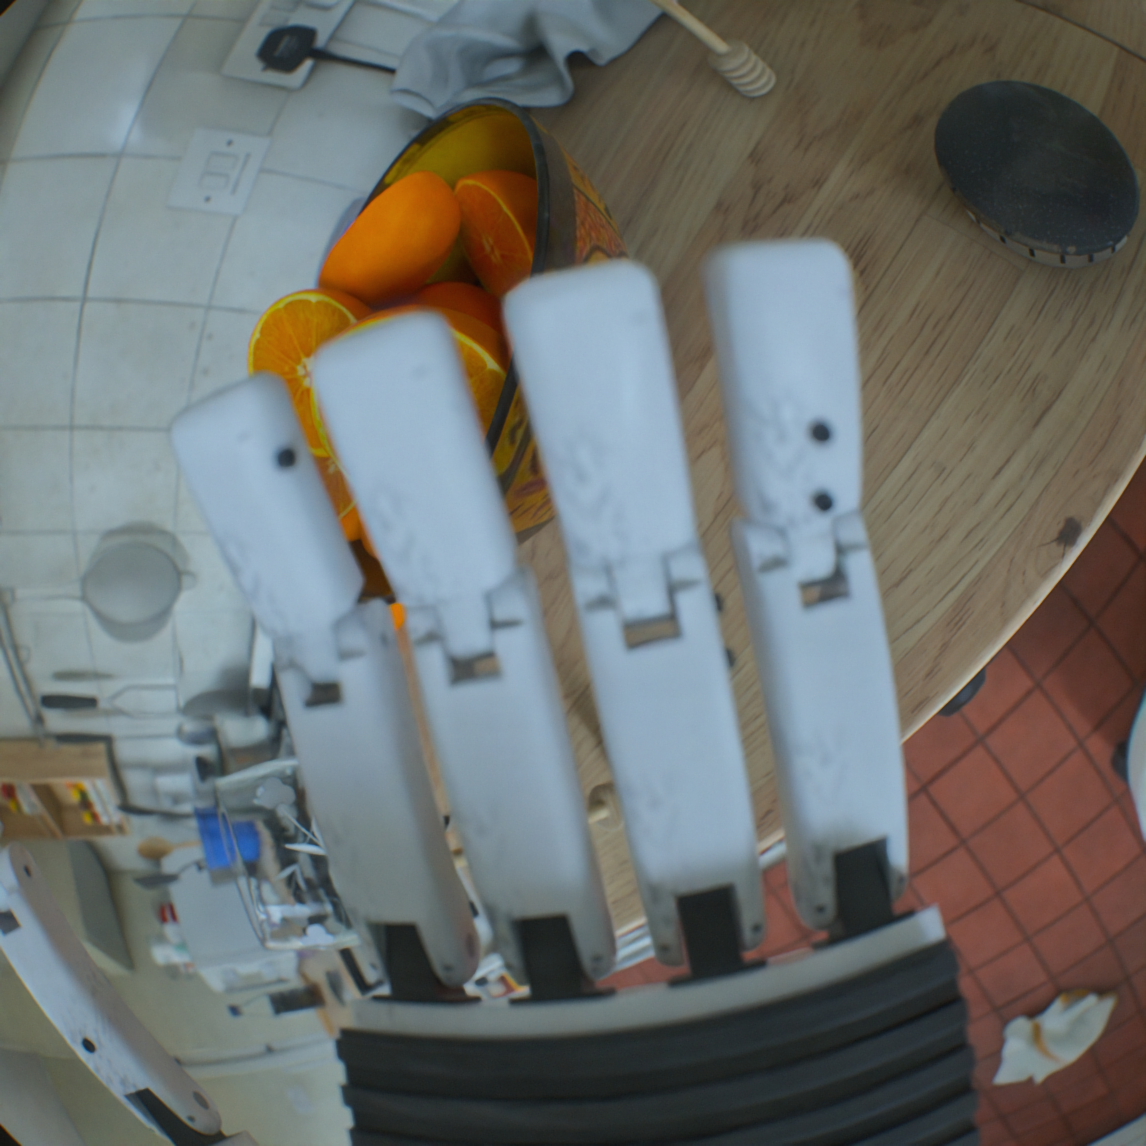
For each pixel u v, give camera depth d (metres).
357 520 0.212
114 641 0.621
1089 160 0.071
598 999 0.051
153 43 0.179
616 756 0.061
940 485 0.145
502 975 1.974
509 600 0.063
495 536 0.058
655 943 0.059
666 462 0.054
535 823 0.060
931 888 0.851
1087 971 0.520
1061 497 0.116
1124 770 0.503
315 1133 1.245
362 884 0.061
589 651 0.062
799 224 0.172
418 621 0.064
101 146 0.230
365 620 0.065
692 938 0.058
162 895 0.910
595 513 0.056
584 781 0.258
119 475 0.487
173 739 0.829
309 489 0.057
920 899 0.867
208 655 0.758
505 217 0.179
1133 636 0.602
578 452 0.052
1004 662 0.798
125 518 0.526
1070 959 0.565
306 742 0.062
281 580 0.057
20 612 0.474
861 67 0.136
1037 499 0.122
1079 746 0.667
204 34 0.209
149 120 0.247
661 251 0.220
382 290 0.196
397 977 0.059
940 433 0.144
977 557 0.137
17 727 0.558
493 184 0.173
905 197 0.140
